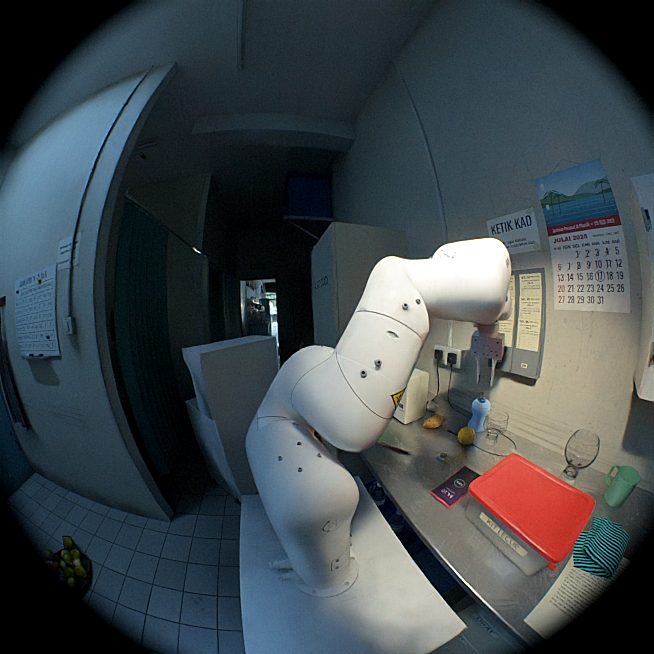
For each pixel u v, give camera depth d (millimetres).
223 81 771
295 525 110
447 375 895
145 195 1765
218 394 952
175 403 1202
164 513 624
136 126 456
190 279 2151
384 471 494
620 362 178
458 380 825
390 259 239
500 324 591
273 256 4797
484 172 547
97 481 445
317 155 2140
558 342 388
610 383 201
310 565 130
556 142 226
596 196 182
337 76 936
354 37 524
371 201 1488
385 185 1259
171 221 1978
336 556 139
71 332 436
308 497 123
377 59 729
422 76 588
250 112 1242
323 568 133
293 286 5005
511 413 541
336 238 1009
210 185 2118
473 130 507
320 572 133
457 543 211
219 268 3040
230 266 3905
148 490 598
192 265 2145
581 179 207
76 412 447
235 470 967
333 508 122
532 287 469
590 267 264
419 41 424
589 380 272
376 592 132
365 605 109
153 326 1039
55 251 356
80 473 384
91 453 462
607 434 170
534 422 440
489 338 528
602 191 157
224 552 560
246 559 185
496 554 145
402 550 213
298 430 214
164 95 633
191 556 449
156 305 1089
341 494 133
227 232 3398
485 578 104
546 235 389
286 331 5022
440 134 682
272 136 1447
